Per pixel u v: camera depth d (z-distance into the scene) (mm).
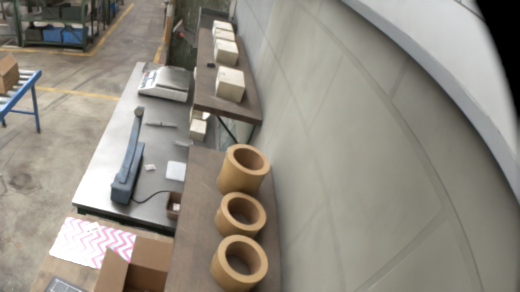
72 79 3939
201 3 2013
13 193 2694
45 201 2611
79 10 4023
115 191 1410
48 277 1254
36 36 4590
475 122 110
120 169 1527
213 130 1798
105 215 1512
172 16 2118
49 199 2623
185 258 586
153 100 2031
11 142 3149
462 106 125
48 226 2448
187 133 1785
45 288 1224
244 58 1173
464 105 122
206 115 1775
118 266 1035
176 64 2509
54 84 3877
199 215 648
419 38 175
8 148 3090
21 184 2756
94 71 4062
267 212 640
